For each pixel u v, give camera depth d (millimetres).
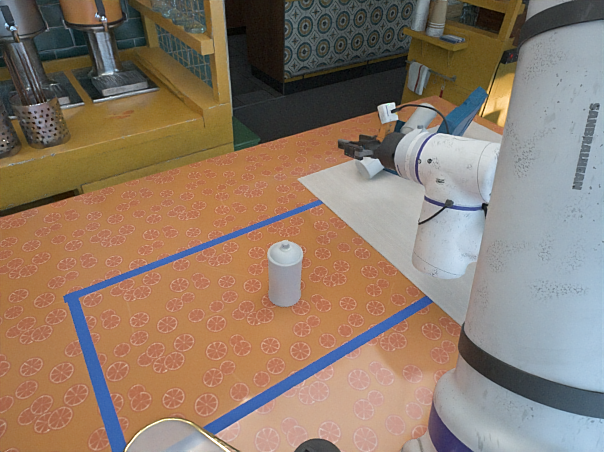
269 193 1113
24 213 1005
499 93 2199
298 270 771
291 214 1047
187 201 1070
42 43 1521
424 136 738
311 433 635
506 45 1982
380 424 651
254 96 3536
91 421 635
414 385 704
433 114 1334
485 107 2193
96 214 1014
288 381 699
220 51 1204
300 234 990
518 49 329
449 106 1608
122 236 957
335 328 787
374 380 708
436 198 705
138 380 689
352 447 622
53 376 688
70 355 719
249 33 3679
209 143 1358
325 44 3527
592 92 259
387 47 3982
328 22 3421
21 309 788
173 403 662
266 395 679
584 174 263
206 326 777
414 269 912
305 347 752
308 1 3203
